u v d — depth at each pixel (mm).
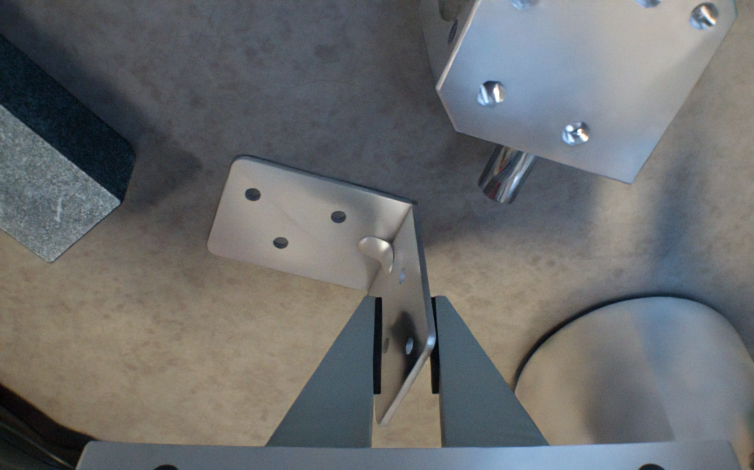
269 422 330
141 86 229
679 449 159
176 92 231
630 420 254
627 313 286
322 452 162
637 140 196
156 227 262
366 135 244
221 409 323
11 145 210
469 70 182
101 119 235
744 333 312
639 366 267
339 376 214
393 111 239
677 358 267
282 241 269
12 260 268
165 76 228
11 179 217
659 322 280
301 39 223
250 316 290
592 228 272
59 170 216
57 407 319
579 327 292
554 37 177
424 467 158
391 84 234
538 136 194
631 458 158
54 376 307
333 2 216
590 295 293
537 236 273
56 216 226
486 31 176
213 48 223
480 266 281
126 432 331
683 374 261
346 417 199
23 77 214
